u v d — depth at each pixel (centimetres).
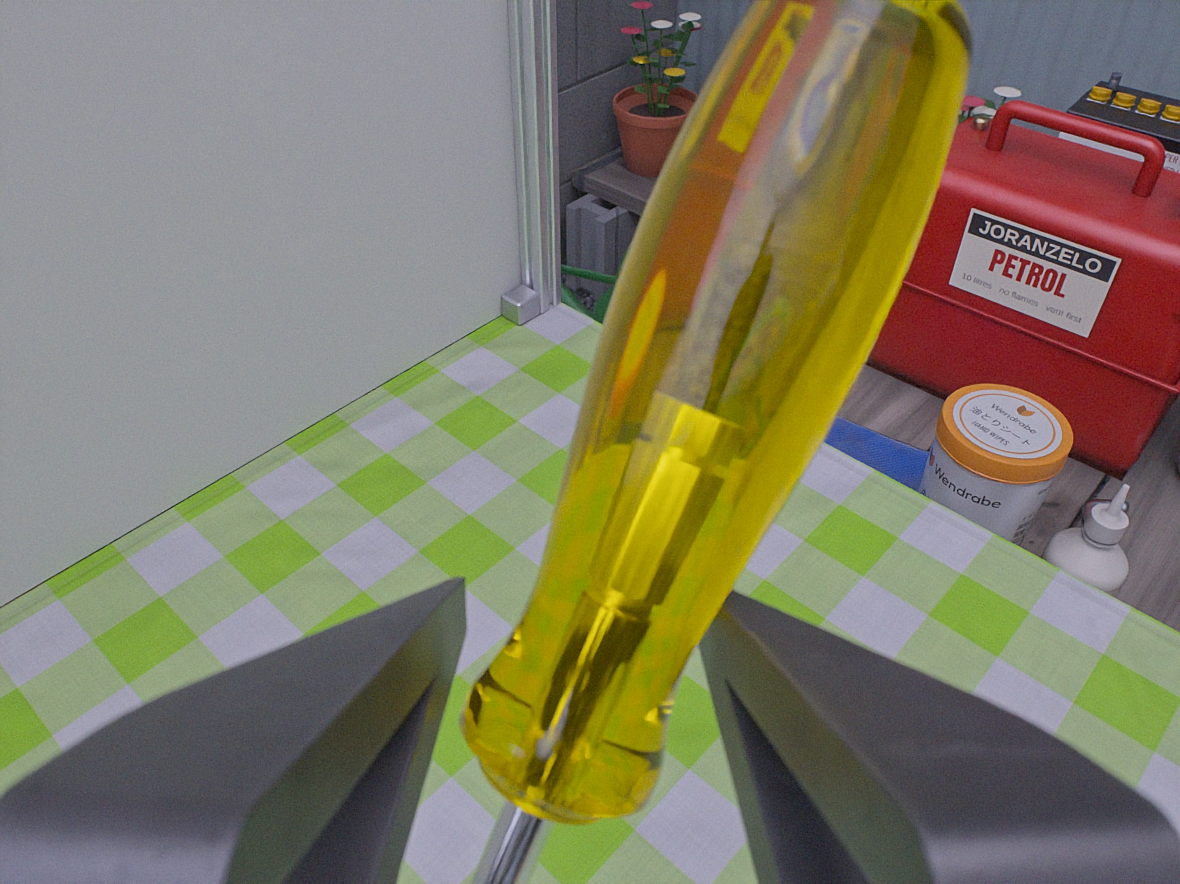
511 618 45.2
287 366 52.1
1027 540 83.0
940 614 45.3
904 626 44.8
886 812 7.4
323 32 44.4
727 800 38.4
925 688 9.5
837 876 10.5
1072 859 6.7
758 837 11.2
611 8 176.4
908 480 87.6
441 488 51.7
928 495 72.8
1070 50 145.8
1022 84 153.2
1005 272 84.9
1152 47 138.0
